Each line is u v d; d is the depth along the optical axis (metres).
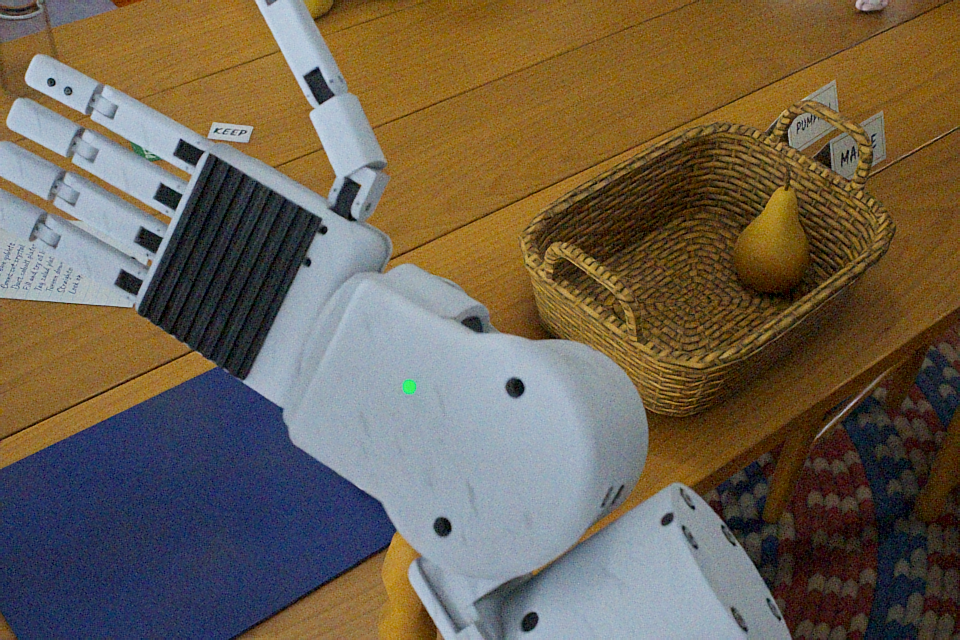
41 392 0.982
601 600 0.434
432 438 0.432
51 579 0.855
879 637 1.756
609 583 0.435
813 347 1.083
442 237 1.154
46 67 0.527
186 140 0.522
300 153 1.230
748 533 1.872
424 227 1.162
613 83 1.362
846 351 1.083
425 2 1.458
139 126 0.525
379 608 0.863
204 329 0.508
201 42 1.361
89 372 1.001
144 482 0.920
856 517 1.909
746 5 1.507
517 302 1.097
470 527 0.427
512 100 1.324
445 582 0.454
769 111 1.345
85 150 0.533
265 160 1.218
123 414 0.966
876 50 1.453
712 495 1.919
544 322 1.059
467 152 1.252
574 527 0.416
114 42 1.349
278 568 0.875
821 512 1.911
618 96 1.344
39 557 0.867
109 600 0.847
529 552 0.420
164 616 0.841
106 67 1.314
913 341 1.109
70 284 1.072
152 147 0.525
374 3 1.448
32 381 0.990
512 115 1.304
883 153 1.293
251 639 0.838
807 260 1.102
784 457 1.792
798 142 1.290
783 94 1.371
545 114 1.310
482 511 0.425
